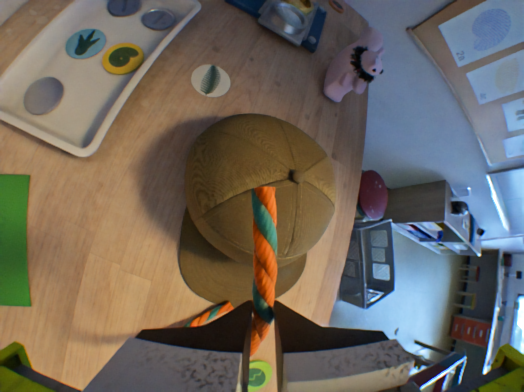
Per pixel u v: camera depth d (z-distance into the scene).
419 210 1.444
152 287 0.218
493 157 0.870
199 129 0.272
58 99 0.183
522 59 0.395
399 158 1.317
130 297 0.204
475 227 1.699
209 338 0.059
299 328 0.070
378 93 0.891
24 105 0.161
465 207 1.192
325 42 0.429
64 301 0.166
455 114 0.782
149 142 0.241
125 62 0.229
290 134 0.224
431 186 1.410
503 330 1.944
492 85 0.542
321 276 0.325
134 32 0.239
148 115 0.243
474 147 0.900
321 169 0.214
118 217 0.213
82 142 0.198
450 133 0.906
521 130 0.623
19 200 0.155
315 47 0.384
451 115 0.800
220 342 0.057
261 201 0.095
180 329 0.063
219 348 0.055
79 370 0.153
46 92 0.174
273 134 0.211
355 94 0.439
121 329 0.190
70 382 0.144
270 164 0.186
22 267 0.146
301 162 0.203
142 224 0.225
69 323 0.163
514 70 0.441
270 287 0.094
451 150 1.017
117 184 0.217
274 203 0.097
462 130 0.844
